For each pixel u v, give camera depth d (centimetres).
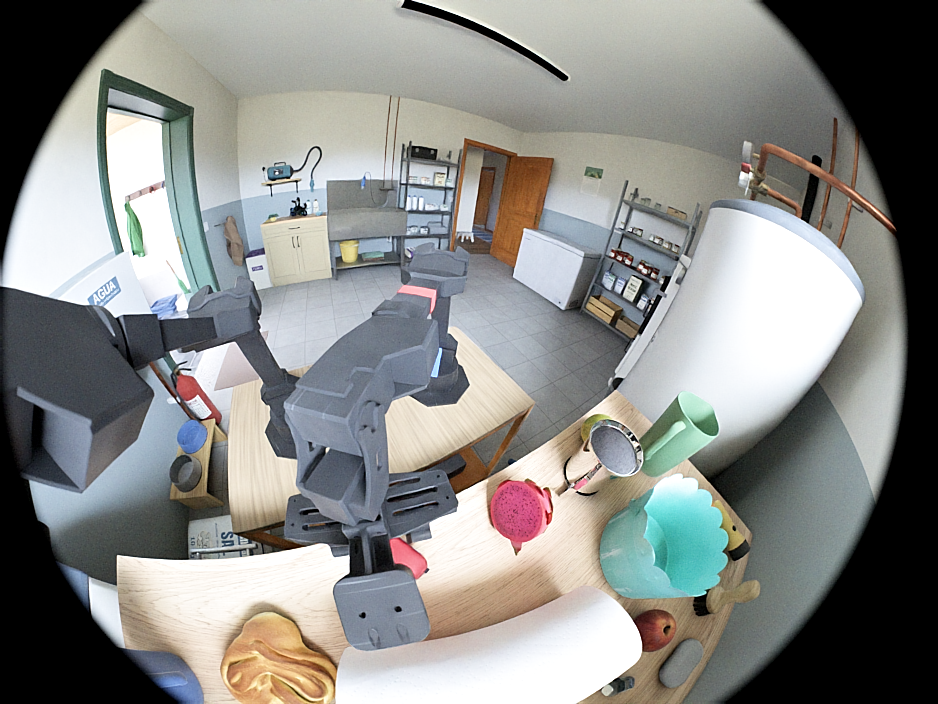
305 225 234.1
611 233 225.8
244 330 18.4
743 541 12.9
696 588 9.4
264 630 8.1
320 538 12.3
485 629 12.7
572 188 285.6
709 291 37.9
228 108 108.2
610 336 259.1
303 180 231.0
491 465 96.8
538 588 19.9
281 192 224.6
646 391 58.4
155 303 165.5
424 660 8.5
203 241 121.9
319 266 272.7
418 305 23.3
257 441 44.4
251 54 59.4
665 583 11.0
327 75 132.9
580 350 224.5
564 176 289.7
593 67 87.1
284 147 192.2
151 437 50.2
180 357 132.7
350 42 85.4
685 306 47.3
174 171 75.0
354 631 5.7
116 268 30.3
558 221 326.3
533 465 36.7
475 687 5.6
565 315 285.8
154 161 89.3
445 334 57.9
